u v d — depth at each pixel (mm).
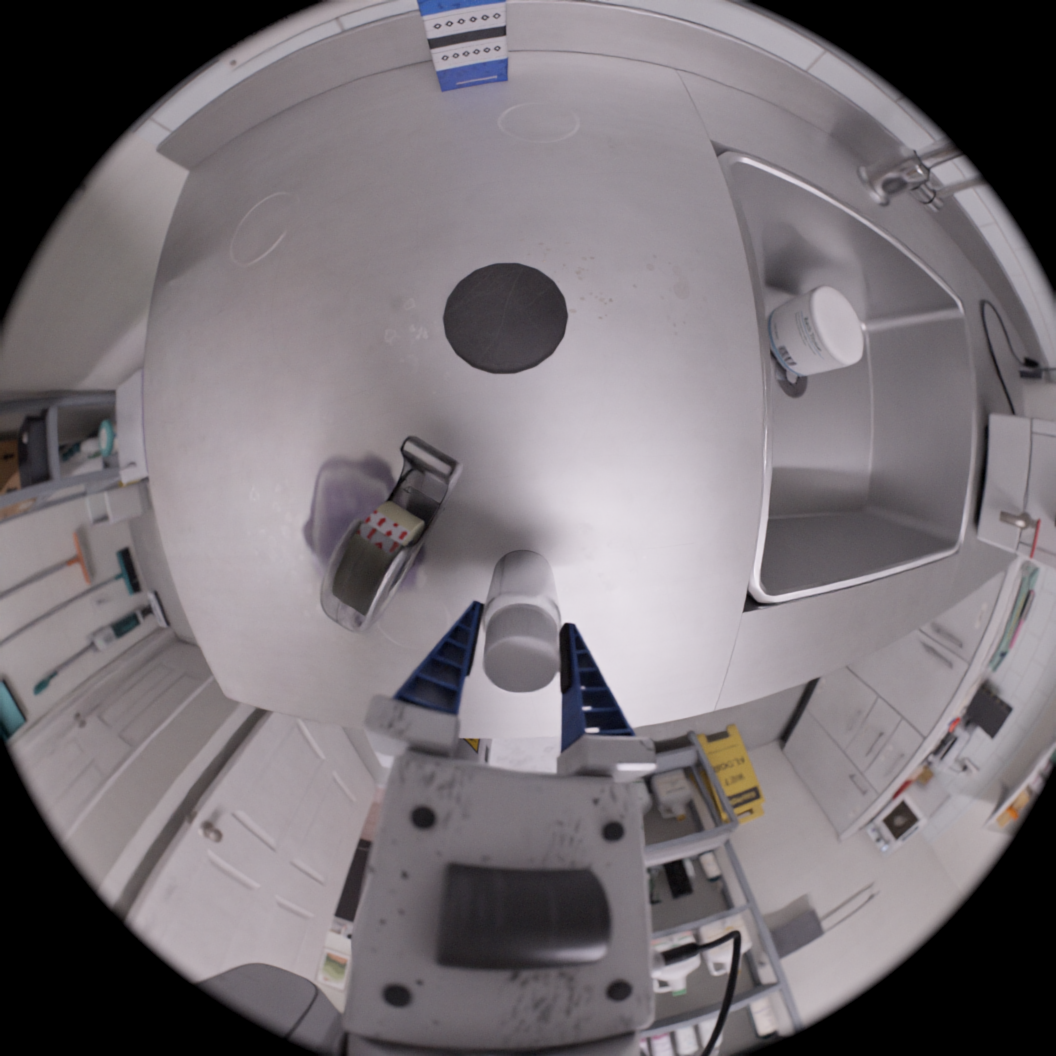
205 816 421
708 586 200
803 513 409
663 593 200
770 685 232
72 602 555
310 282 140
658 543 191
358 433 169
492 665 113
